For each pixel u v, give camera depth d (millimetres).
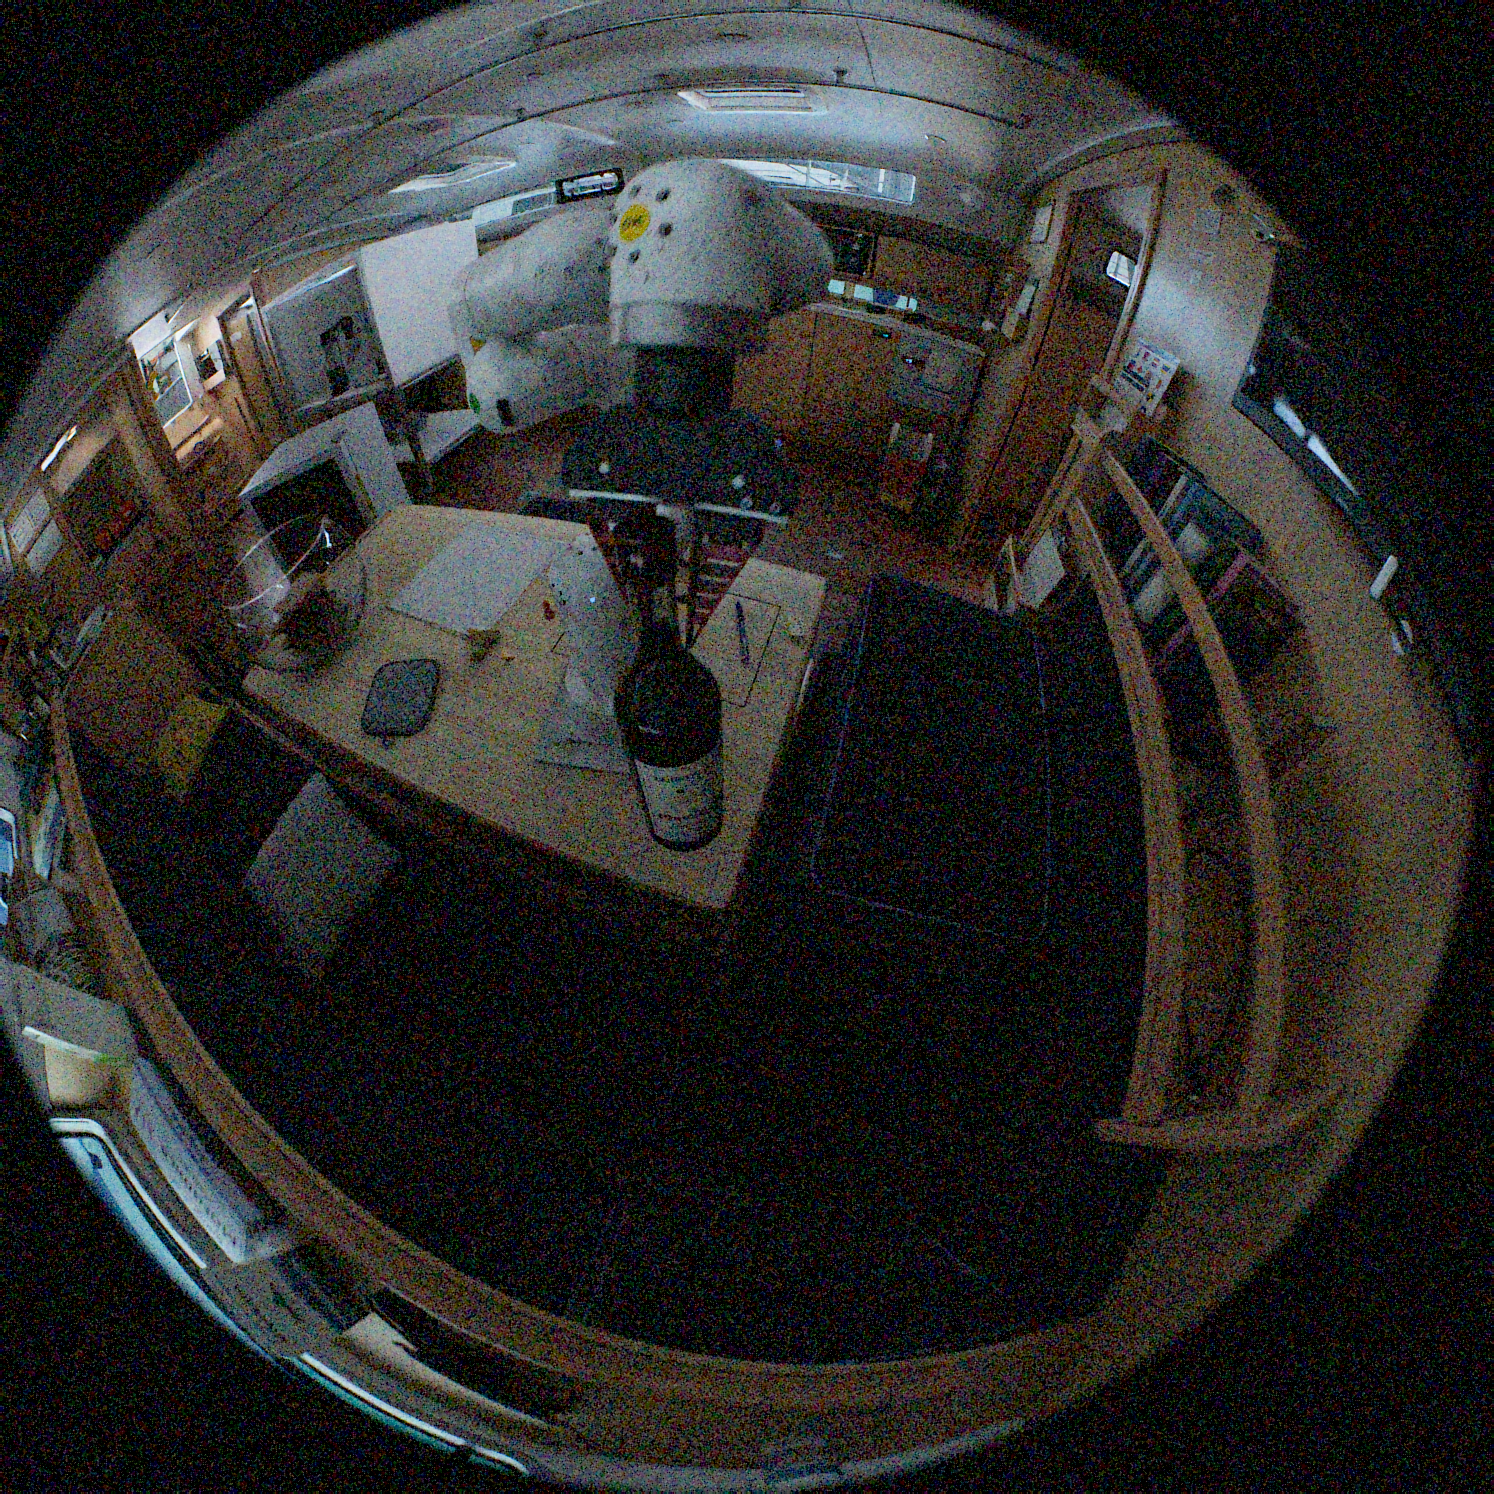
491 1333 106
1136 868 426
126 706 715
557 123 724
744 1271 302
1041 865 547
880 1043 690
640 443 212
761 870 865
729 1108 632
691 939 910
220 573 2093
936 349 1803
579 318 208
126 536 1706
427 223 1689
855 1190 547
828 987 769
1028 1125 387
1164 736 336
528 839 573
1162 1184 164
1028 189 755
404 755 625
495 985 721
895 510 2217
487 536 889
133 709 748
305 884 683
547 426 2735
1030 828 572
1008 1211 306
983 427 1764
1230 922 259
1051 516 1013
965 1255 304
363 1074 466
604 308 201
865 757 624
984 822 573
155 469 1218
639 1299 225
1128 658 417
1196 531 324
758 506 222
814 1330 182
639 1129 612
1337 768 169
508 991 718
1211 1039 202
